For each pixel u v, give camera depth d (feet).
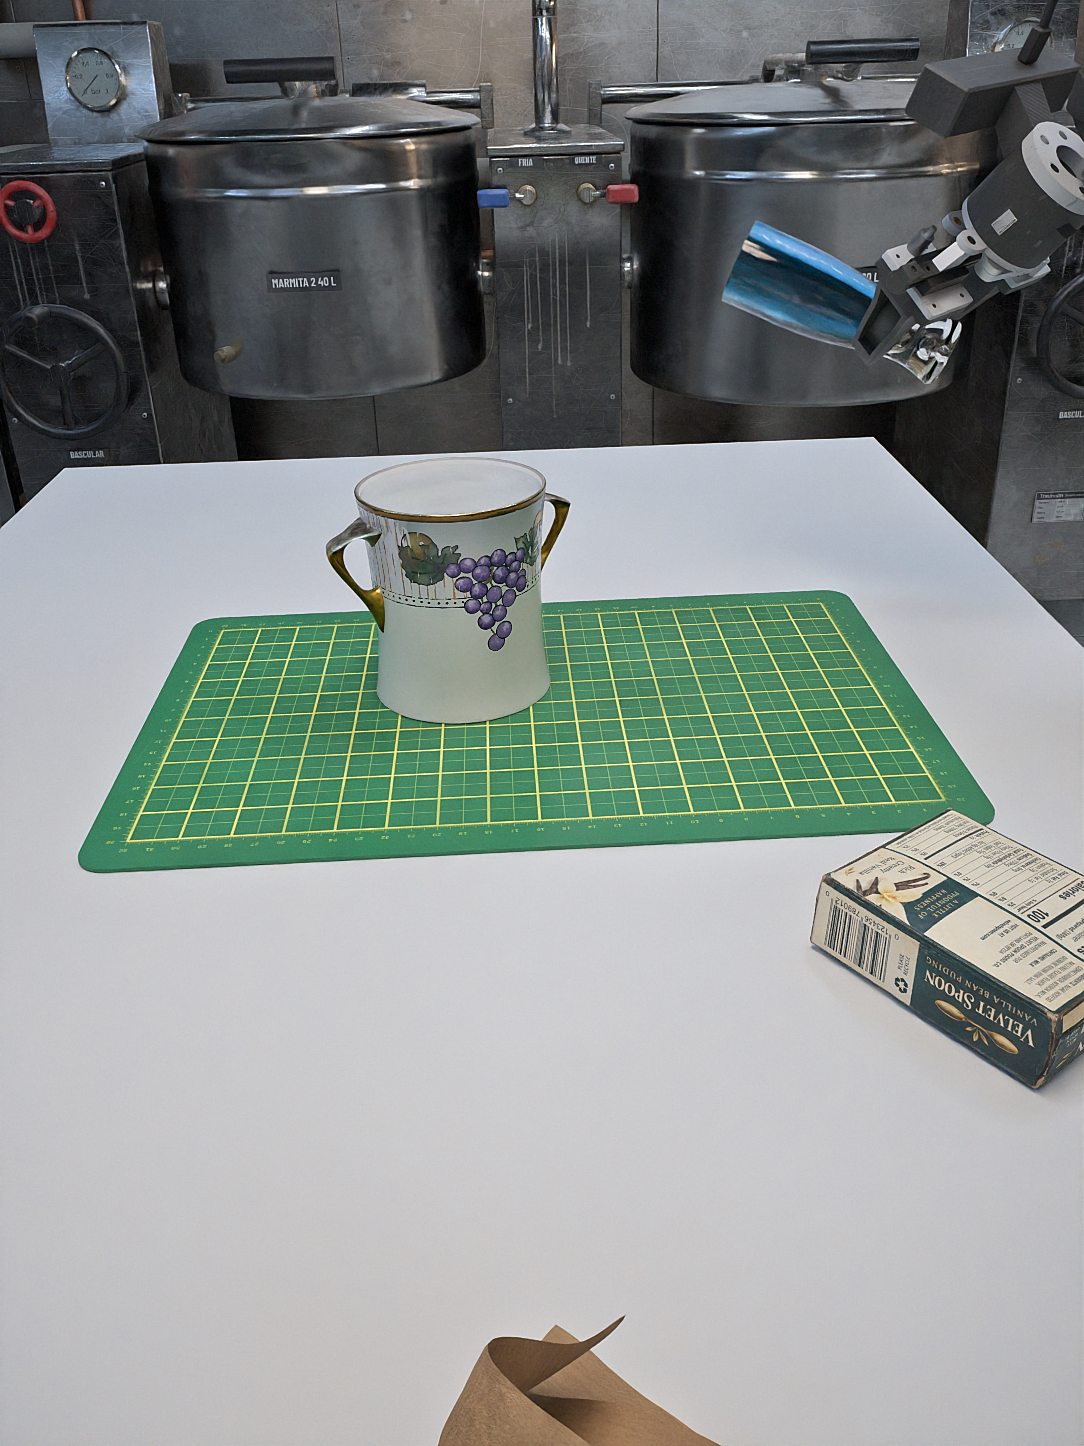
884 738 2.213
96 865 1.930
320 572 3.042
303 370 6.154
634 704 2.357
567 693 2.406
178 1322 1.230
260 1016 1.624
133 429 6.578
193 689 2.469
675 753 2.187
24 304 6.260
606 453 3.884
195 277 6.129
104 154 6.262
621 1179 1.371
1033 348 6.585
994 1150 1.392
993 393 6.885
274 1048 1.570
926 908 1.580
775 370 6.208
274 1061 1.549
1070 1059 1.484
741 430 9.246
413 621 2.240
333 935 1.770
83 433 6.393
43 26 6.996
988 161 6.091
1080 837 1.934
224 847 1.964
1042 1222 1.305
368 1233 1.317
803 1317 1.215
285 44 7.936
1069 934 1.549
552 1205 1.342
